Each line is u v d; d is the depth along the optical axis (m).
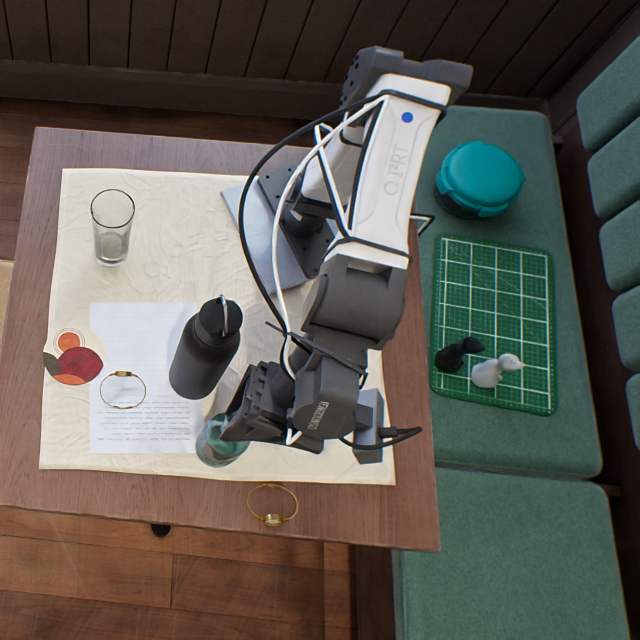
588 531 1.202
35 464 0.971
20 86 2.058
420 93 0.624
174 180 1.127
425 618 1.158
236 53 1.862
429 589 1.173
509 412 1.278
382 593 1.386
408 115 0.623
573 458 1.247
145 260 1.078
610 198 1.327
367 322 0.618
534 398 1.284
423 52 1.790
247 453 0.970
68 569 1.628
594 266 1.453
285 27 1.759
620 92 1.325
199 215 1.104
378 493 0.949
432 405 1.285
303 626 1.577
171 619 1.586
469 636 1.147
